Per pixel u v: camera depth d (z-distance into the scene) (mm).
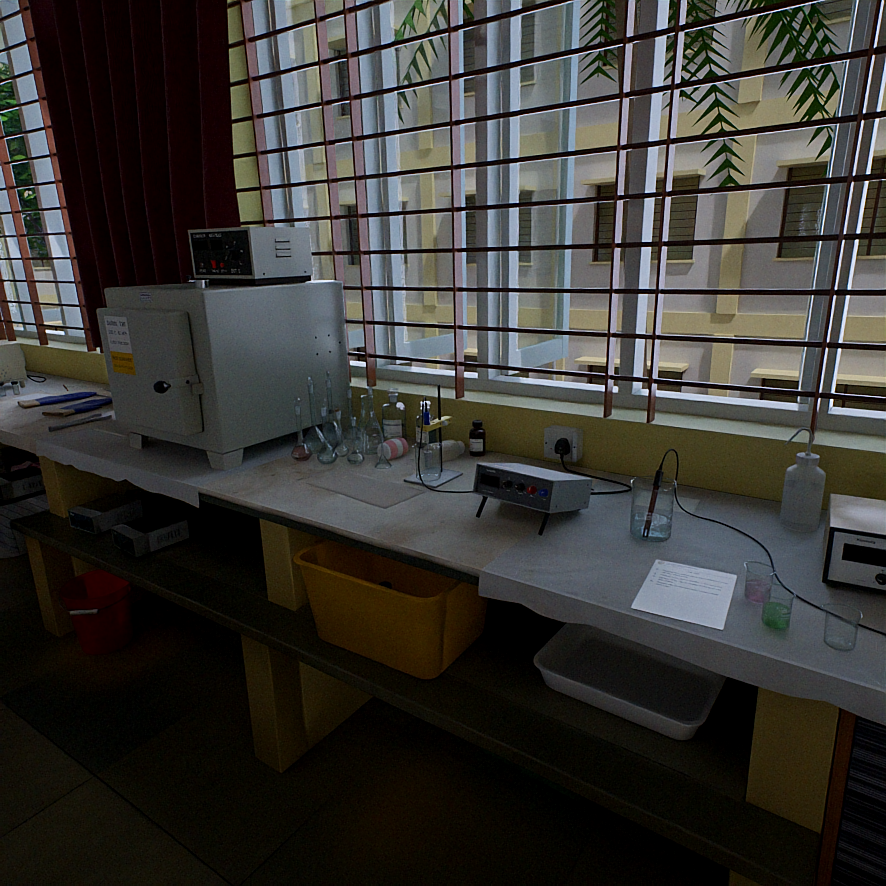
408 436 2264
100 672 2281
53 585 2451
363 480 1838
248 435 2005
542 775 1231
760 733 1091
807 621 1109
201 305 1820
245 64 2445
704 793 1150
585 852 1558
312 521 1577
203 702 2109
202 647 2401
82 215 2883
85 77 2652
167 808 1717
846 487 1528
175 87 2320
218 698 2125
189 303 1849
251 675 1778
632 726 1308
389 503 1665
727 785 1166
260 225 2595
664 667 1480
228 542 2189
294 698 1809
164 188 2546
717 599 1178
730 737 1276
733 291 1575
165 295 1905
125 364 1990
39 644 2460
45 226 3592
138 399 1998
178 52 2283
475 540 1441
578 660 1512
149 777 1820
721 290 1590
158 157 2502
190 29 2268
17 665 2340
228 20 2367
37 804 1750
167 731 1989
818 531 1445
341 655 1560
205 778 1808
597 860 1538
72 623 2531
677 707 1354
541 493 1430
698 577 1256
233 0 2373
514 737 1286
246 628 1699
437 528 1508
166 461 2062
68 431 2449
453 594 1435
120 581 2498
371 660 1537
